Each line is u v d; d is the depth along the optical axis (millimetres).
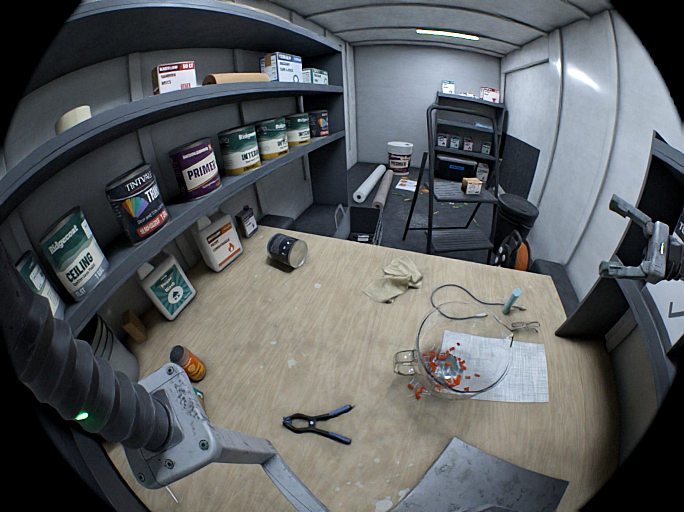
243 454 98
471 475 224
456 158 2311
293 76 947
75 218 231
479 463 244
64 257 197
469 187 961
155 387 66
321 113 1312
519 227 1089
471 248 1014
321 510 92
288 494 104
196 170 599
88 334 326
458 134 2254
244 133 746
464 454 276
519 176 1621
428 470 268
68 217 206
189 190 620
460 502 172
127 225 395
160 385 68
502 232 1198
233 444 93
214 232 761
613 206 158
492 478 198
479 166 2328
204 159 609
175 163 558
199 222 708
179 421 56
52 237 160
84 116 185
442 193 990
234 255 883
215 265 801
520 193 1600
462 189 1011
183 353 407
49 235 151
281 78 868
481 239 1064
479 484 197
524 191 1515
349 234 1551
